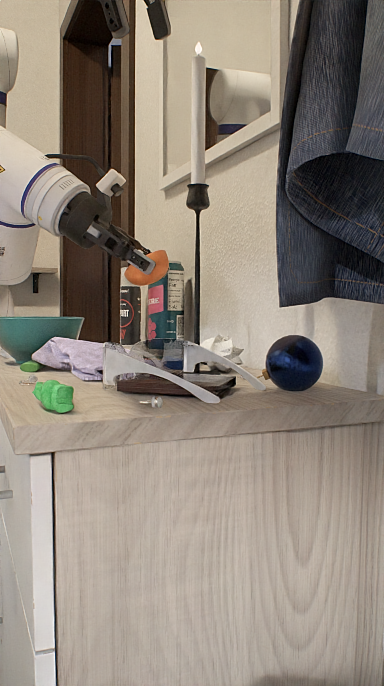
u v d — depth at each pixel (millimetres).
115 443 426
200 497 462
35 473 411
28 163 830
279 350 561
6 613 682
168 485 451
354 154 398
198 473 460
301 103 361
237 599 482
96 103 2161
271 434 485
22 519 469
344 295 452
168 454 449
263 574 491
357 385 601
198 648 470
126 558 440
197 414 452
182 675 465
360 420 516
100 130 2173
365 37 325
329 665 526
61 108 2139
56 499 416
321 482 509
